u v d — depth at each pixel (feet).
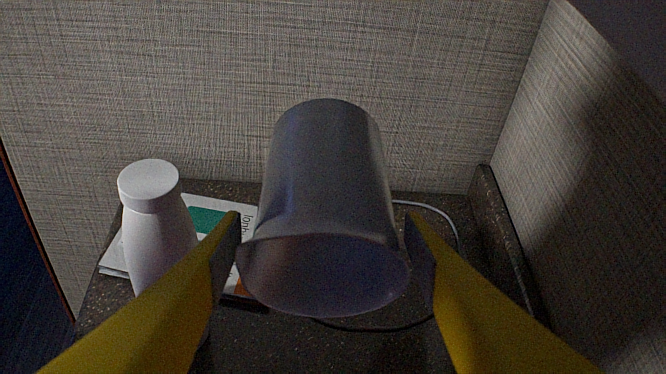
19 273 5.306
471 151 1.975
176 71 1.701
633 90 1.140
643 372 1.039
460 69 1.730
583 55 1.363
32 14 1.531
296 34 1.628
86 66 1.670
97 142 1.887
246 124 1.859
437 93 1.793
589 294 1.280
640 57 0.253
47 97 1.743
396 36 1.643
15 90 1.716
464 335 0.359
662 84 0.235
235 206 1.862
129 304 0.356
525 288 1.549
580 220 1.349
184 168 1.988
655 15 0.240
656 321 1.016
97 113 1.800
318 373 1.449
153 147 1.914
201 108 1.805
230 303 1.595
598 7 0.292
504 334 0.319
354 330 1.570
